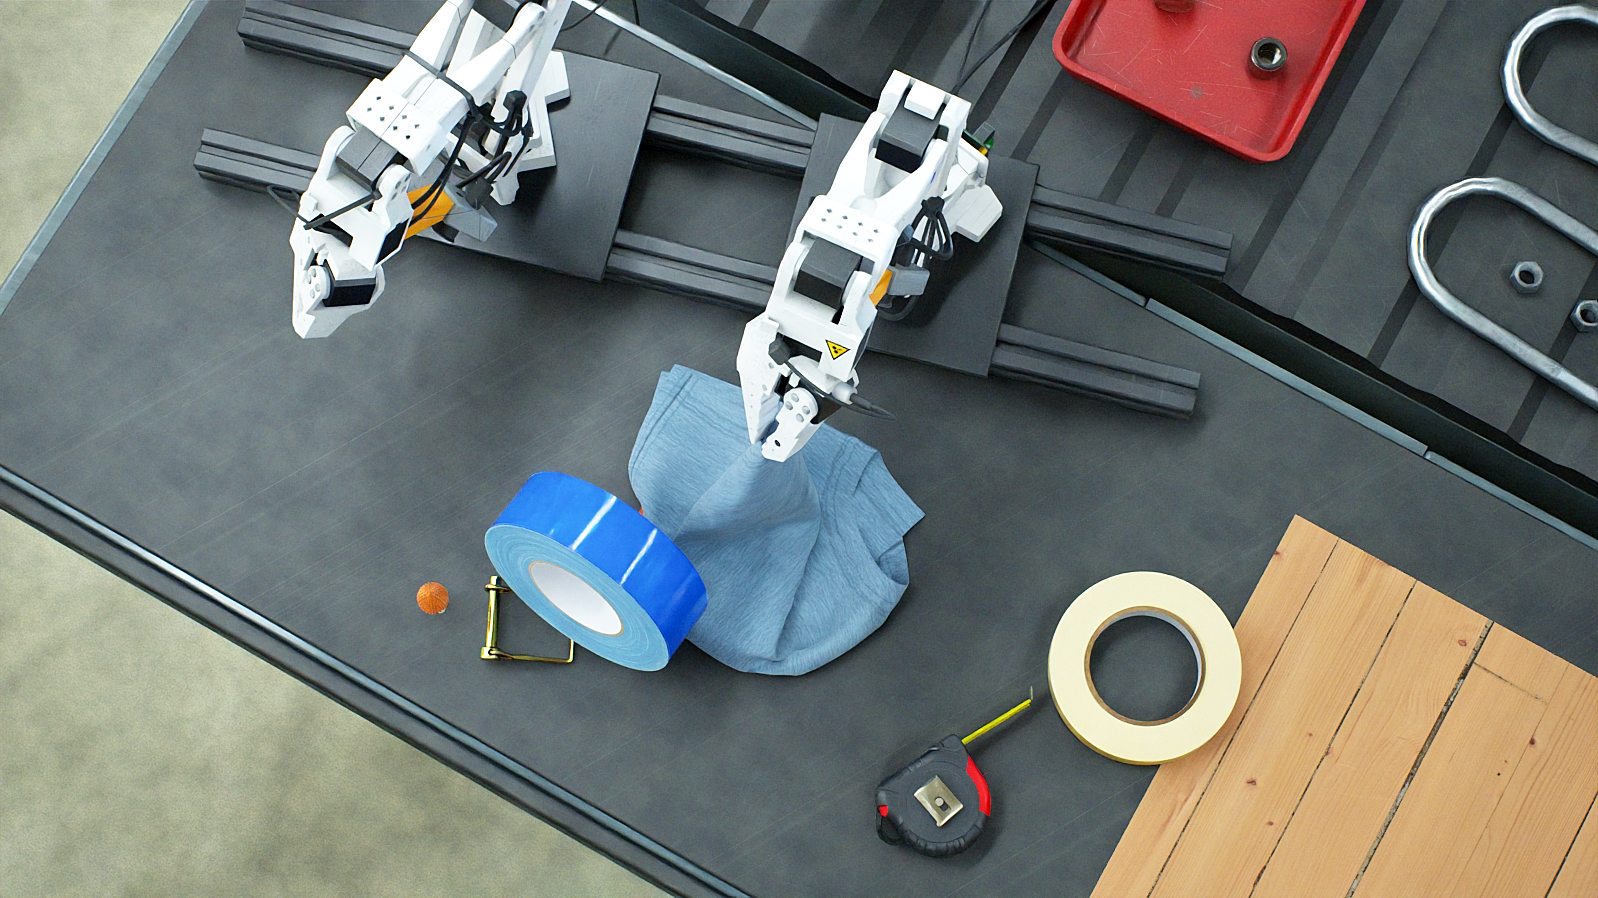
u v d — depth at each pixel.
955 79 2.058
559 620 1.932
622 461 1.989
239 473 1.986
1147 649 1.958
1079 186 2.039
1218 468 1.989
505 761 1.946
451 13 1.772
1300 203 2.044
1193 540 1.977
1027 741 1.942
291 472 1.986
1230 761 1.939
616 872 2.811
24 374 2.002
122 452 1.989
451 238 1.832
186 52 2.061
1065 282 2.022
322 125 2.048
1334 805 1.932
